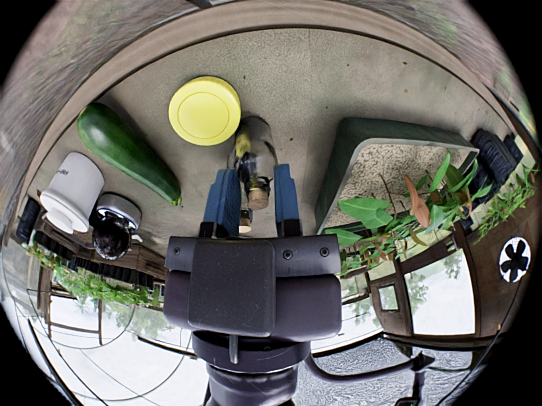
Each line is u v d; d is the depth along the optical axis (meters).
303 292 0.063
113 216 0.235
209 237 0.089
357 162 0.165
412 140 0.119
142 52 0.067
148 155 0.162
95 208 0.248
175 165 0.213
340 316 0.055
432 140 0.119
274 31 0.095
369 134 0.133
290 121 0.172
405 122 0.158
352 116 0.168
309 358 0.262
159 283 1.923
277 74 0.128
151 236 0.415
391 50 0.091
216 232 0.092
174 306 0.064
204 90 0.111
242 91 0.140
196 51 0.101
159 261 0.556
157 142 0.179
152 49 0.068
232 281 0.051
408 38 0.055
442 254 0.814
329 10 0.056
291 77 0.131
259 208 0.122
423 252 1.091
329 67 0.123
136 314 31.909
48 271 0.546
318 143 0.203
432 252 0.956
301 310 0.059
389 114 0.158
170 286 0.070
